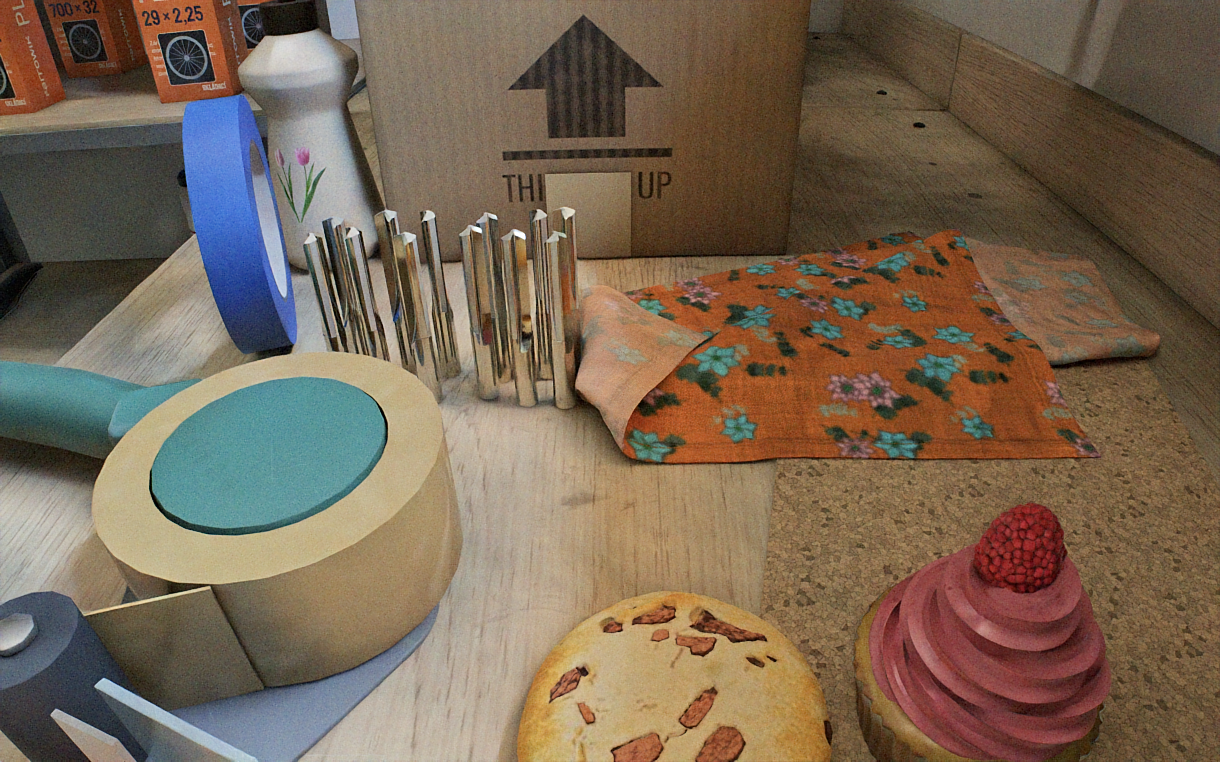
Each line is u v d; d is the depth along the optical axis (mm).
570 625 237
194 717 204
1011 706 159
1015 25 625
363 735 204
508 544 267
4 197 1297
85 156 1254
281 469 219
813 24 1129
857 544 259
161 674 194
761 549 263
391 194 427
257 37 995
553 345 314
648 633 209
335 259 319
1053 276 432
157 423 241
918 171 586
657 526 273
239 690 207
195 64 820
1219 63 390
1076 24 532
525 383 326
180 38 802
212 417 241
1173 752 187
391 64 385
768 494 286
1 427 279
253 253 303
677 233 445
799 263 443
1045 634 156
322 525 203
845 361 339
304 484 214
